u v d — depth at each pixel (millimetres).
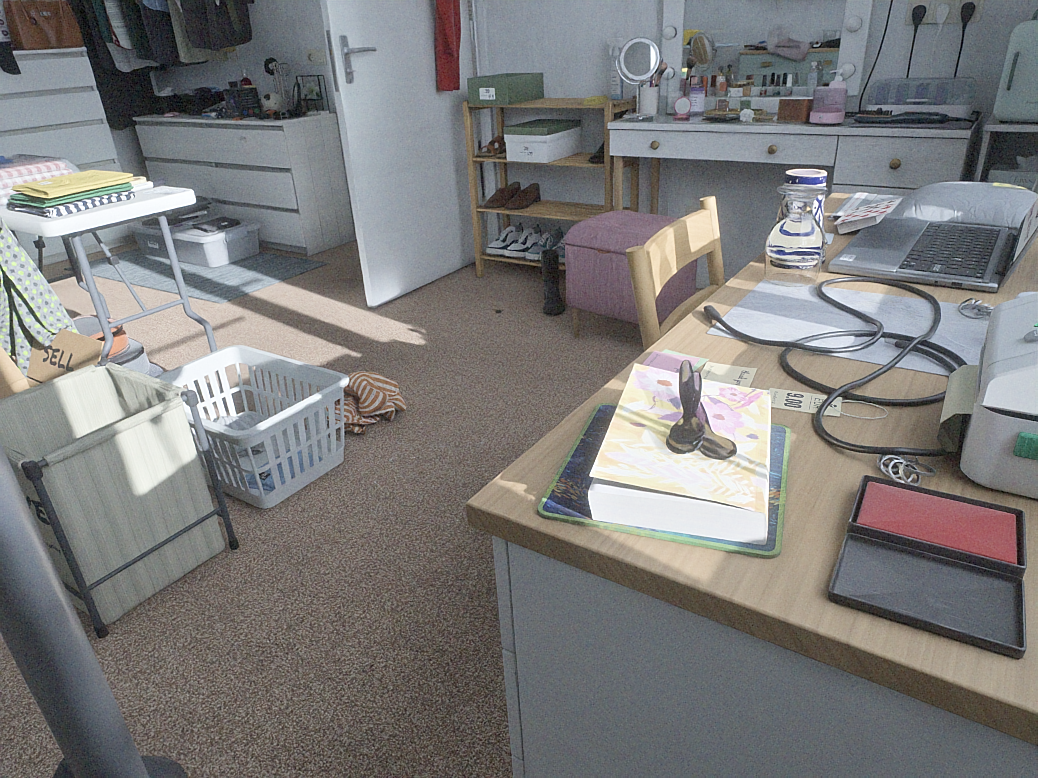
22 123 3907
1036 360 522
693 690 546
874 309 931
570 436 686
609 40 2945
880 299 961
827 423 683
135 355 2372
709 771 573
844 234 1252
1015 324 599
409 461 2060
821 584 492
